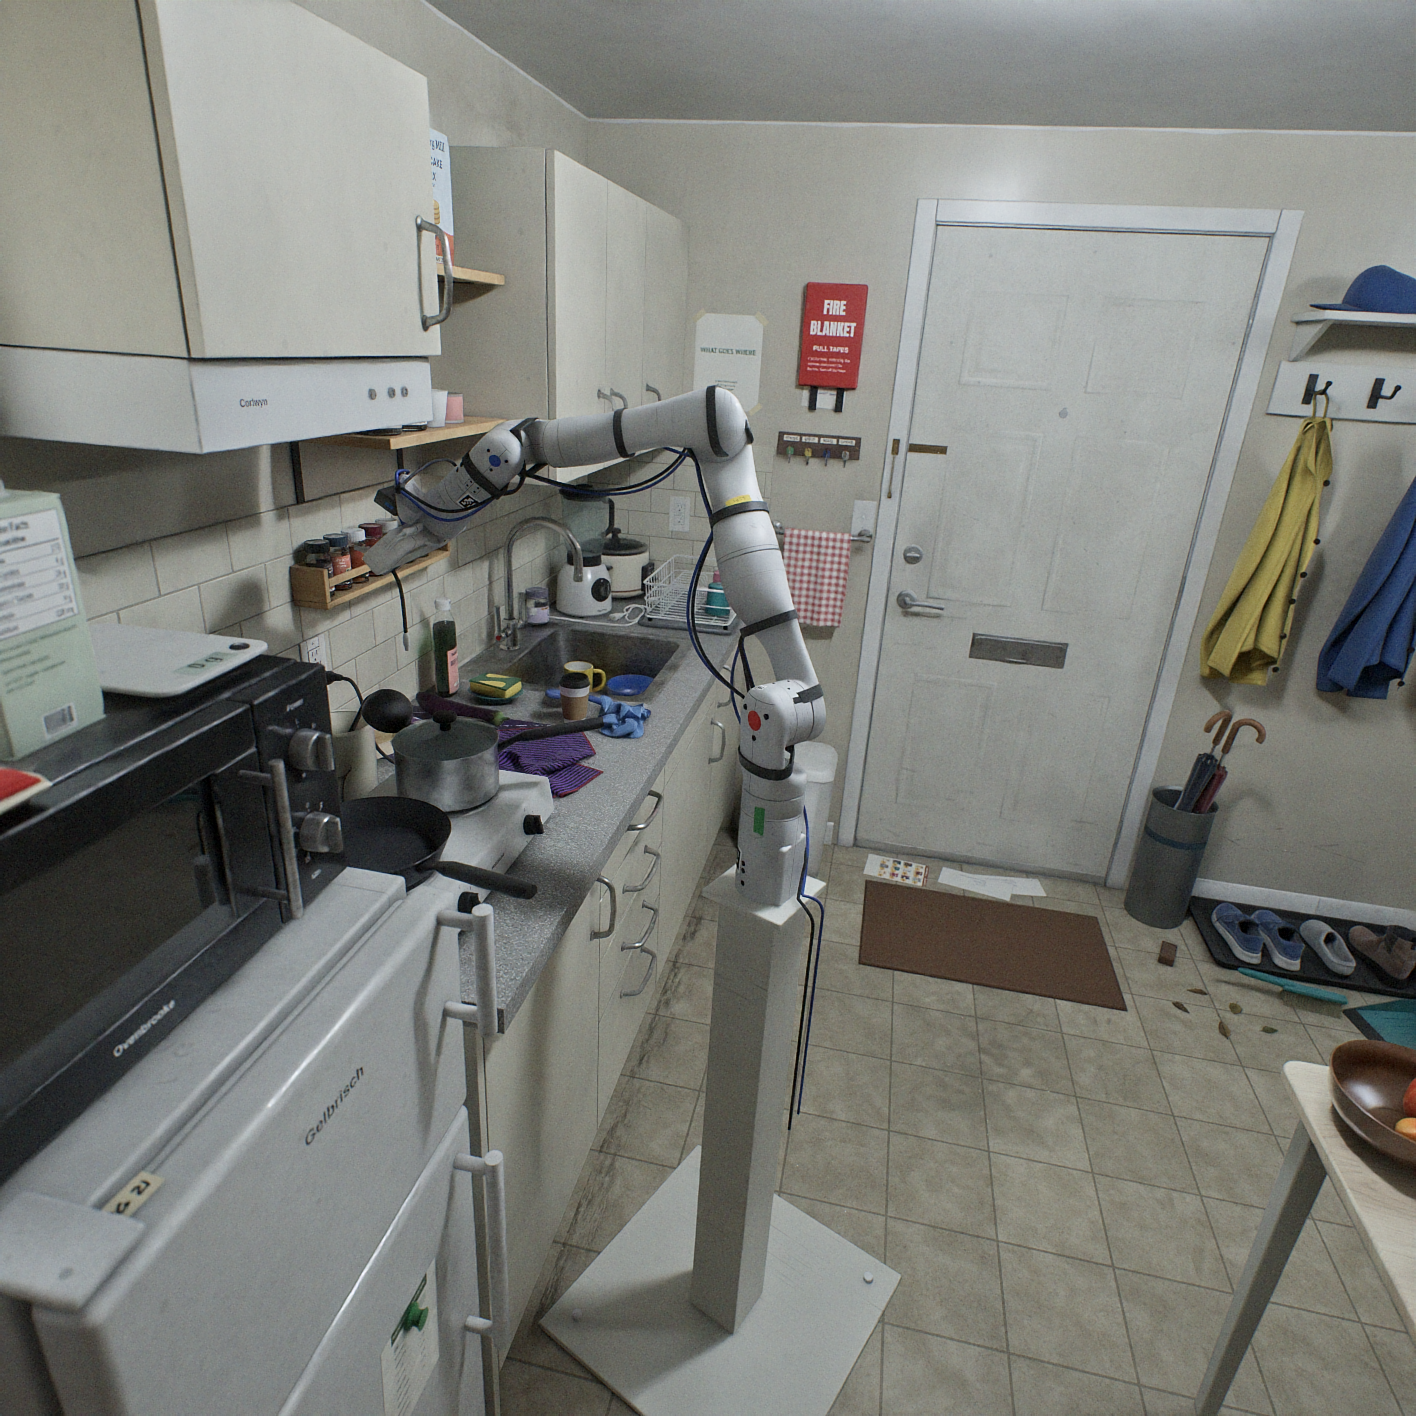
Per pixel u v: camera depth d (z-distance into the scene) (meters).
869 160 2.530
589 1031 1.713
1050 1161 2.057
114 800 0.673
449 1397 1.192
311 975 0.863
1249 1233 1.914
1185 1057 2.391
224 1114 0.710
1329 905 3.000
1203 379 2.549
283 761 0.865
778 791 1.254
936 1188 1.974
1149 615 2.805
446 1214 1.101
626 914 1.889
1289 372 2.483
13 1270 0.571
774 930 1.315
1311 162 2.326
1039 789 3.078
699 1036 2.364
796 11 1.694
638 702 2.084
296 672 0.886
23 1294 0.561
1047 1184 1.999
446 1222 1.104
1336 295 2.415
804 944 2.751
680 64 2.066
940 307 2.623
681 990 2.526
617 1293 1.705
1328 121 2.213
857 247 2.613
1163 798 2.953
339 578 1.595
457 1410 1.228
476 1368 1.283
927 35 1.780
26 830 0.605
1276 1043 2.461
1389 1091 1.289
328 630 1.699
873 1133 2.103
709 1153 1.541
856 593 2.973
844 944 2.762
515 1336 1.635
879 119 2.453
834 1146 2.062
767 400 2.816
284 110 0.970
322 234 1.057
